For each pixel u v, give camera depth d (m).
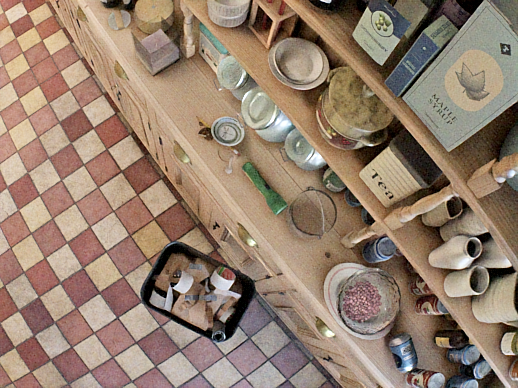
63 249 1.845
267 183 1.092
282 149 1.166
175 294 1.416
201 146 1.144
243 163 1.136
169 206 2.010
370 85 0.562
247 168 1.100
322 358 1.557
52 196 1.951
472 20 0.369
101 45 1.556
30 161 2.014
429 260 0.773
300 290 1.008
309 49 0.918
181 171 1.664
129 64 1.232
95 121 2.157
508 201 0.492
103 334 1.691
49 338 1.634
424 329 0.971
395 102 0.539
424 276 0.769
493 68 0.377
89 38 1.736
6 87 2.180
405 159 0.670
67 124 2.130
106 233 1.912
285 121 1.035
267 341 1.768
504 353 0.671
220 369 1.685
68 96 2.203
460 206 0.731
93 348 1.651
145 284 1.390
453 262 0.672
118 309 1.757
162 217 1.982
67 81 2.242
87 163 2.053
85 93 2.221
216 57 1.165
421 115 0.525
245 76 1.078
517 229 0.475
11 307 1.666
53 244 1.847
